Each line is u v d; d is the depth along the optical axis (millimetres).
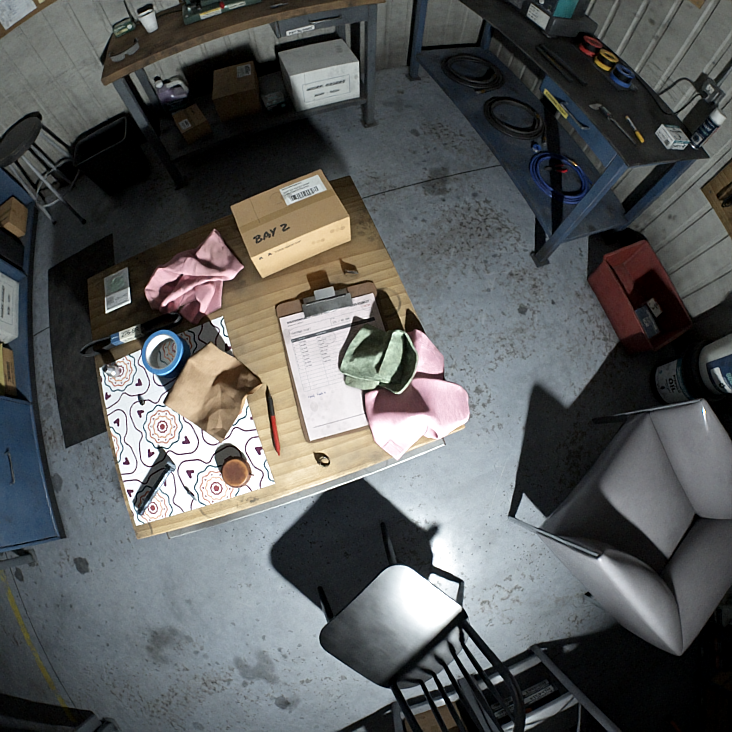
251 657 1347
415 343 766
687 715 1085
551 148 1781
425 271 1809
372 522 1522
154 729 1174
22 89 1173
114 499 1519
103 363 778
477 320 1748
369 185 1940
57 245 1876
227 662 1334
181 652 1335
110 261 1826
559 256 1845
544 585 1436
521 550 1483
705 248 1312
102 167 1707
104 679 1243
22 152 1255
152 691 1254
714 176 1085
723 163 1004
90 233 1888
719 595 752
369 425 747
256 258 743
